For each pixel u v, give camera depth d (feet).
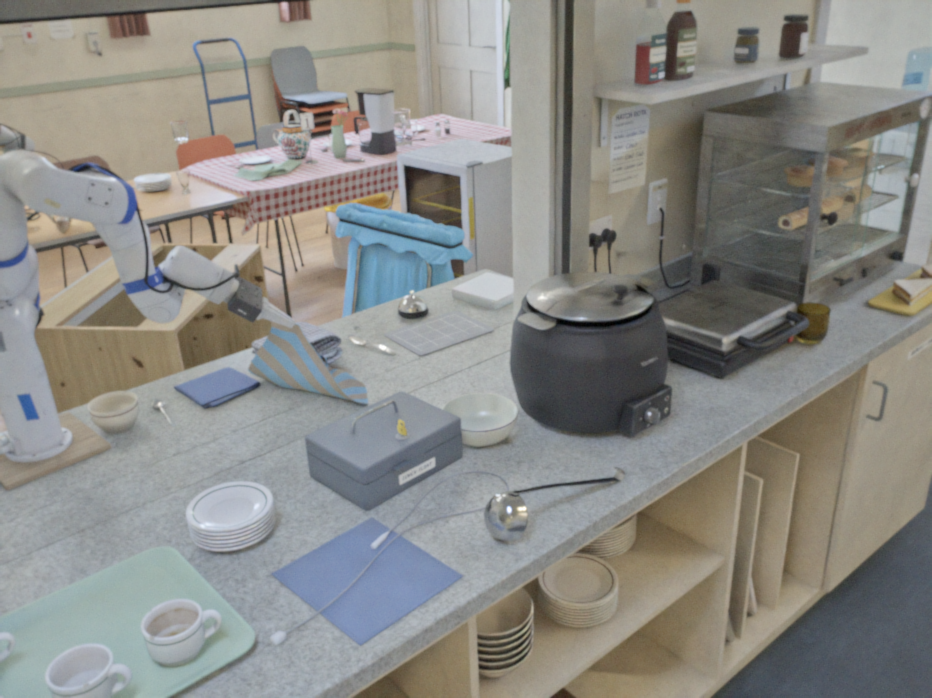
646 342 5.733
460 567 4.810
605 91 6.772
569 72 6.633
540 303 5.838
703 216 7.958
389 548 4.966
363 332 7.684
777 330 6.973
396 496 5.434
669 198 8.103
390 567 4.818
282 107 23.017
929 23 14.652
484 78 23.265
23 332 5.576
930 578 9.017
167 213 13.321
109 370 8.974
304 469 5.744
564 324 5.723
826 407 7.670
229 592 4.694
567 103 6.720
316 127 22.433
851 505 8.025
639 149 7.589
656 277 8.244
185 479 5.687
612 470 5.615
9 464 5.853
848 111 7.311
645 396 5.848
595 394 5.716
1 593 4.758
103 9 4.301
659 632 7.723
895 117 7.539
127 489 5.607
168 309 6.026
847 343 7.168
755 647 7.717
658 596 6.481
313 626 4.441
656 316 5.862
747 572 7.481
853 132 7.136
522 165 7.138
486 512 4.969
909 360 7.868
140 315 11.441
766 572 8.039
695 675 7.442
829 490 7.913
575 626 6.157
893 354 7.578
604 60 6.973
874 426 7.803
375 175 15.506
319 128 22.426
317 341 6.987
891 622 8.476
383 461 5.261
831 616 8.568
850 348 7.084
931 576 9.043
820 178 7.025
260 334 11.530
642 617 6.291
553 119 6.789
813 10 8.718
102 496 5.547
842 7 15.599
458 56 23.684
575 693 7.307
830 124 6.890
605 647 6.043
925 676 7.875
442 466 5.669
